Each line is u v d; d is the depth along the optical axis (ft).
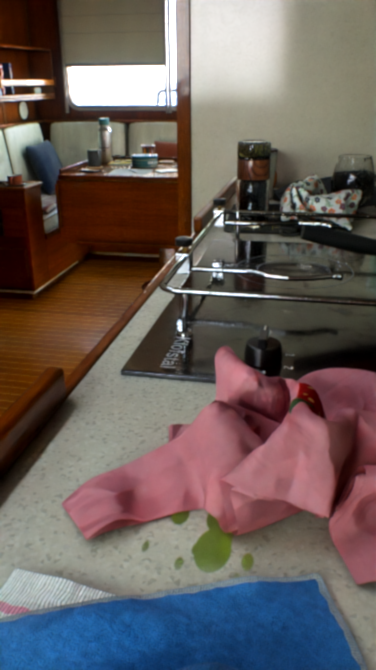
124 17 13.682
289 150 5.367
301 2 4.913
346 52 4.981
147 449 1.597
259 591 1.127
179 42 5.203
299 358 2.067
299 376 1.941
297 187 3.923
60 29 14.024
